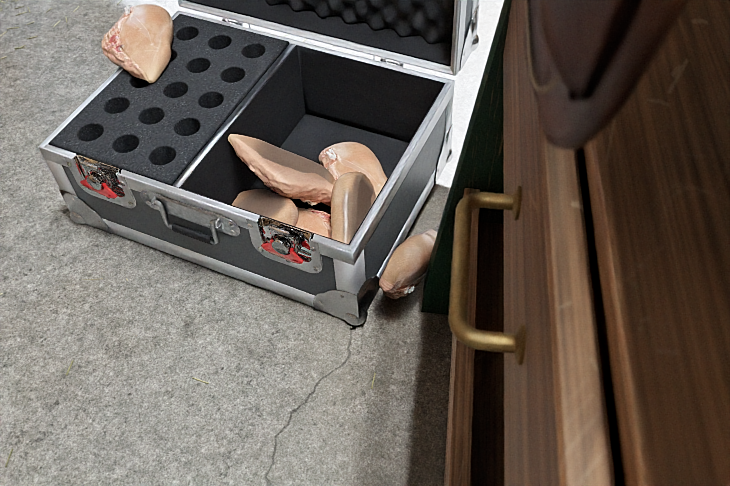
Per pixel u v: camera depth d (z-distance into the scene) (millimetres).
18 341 971
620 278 302
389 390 922
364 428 885
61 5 1598
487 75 738
